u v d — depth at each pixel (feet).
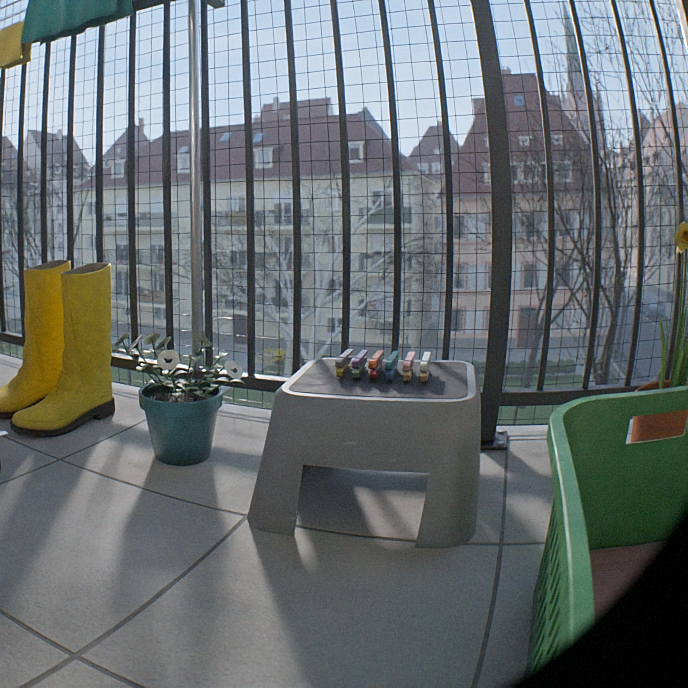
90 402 3.758
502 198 2.867
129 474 2.875
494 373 2.840
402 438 2.016
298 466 2.196
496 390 2.822
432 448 1.946
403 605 1.452
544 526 1.716
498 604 1.274
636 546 1.144
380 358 2.514
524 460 2.473
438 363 2.567
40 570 1.785
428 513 1.881
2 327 5.179
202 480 2.808
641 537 1.163
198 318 4.170
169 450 3.004
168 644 1.354
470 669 0.954
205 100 3.990
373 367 2.408
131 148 4.336
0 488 2.532
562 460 1.115
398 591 1.556
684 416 1.519
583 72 2.592
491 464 2.540
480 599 1.347
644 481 1.251
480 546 1.734
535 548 1.567
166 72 4.175
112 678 1.135
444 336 3.071
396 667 1.087
